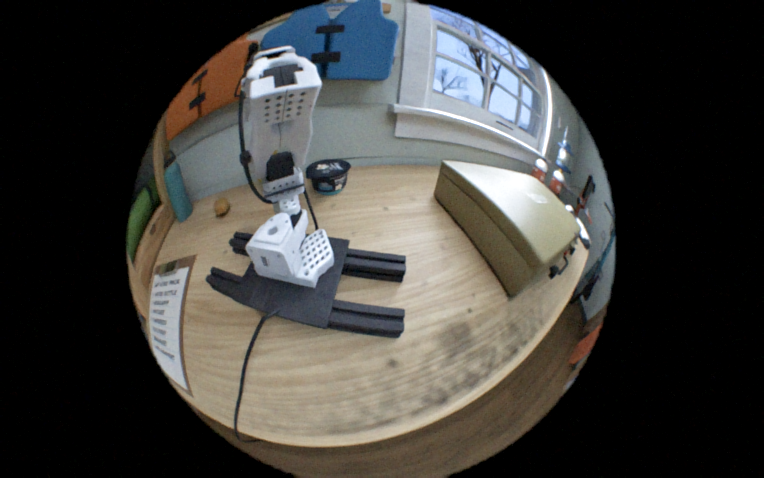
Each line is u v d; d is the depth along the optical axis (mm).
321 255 231
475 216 320
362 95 417
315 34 170
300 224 209
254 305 189
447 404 146
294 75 81
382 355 197
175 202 285
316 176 371
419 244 333
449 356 194
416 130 523
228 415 85
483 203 292
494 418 527
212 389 107
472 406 662
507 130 623
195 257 261
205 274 243
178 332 141
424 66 349
